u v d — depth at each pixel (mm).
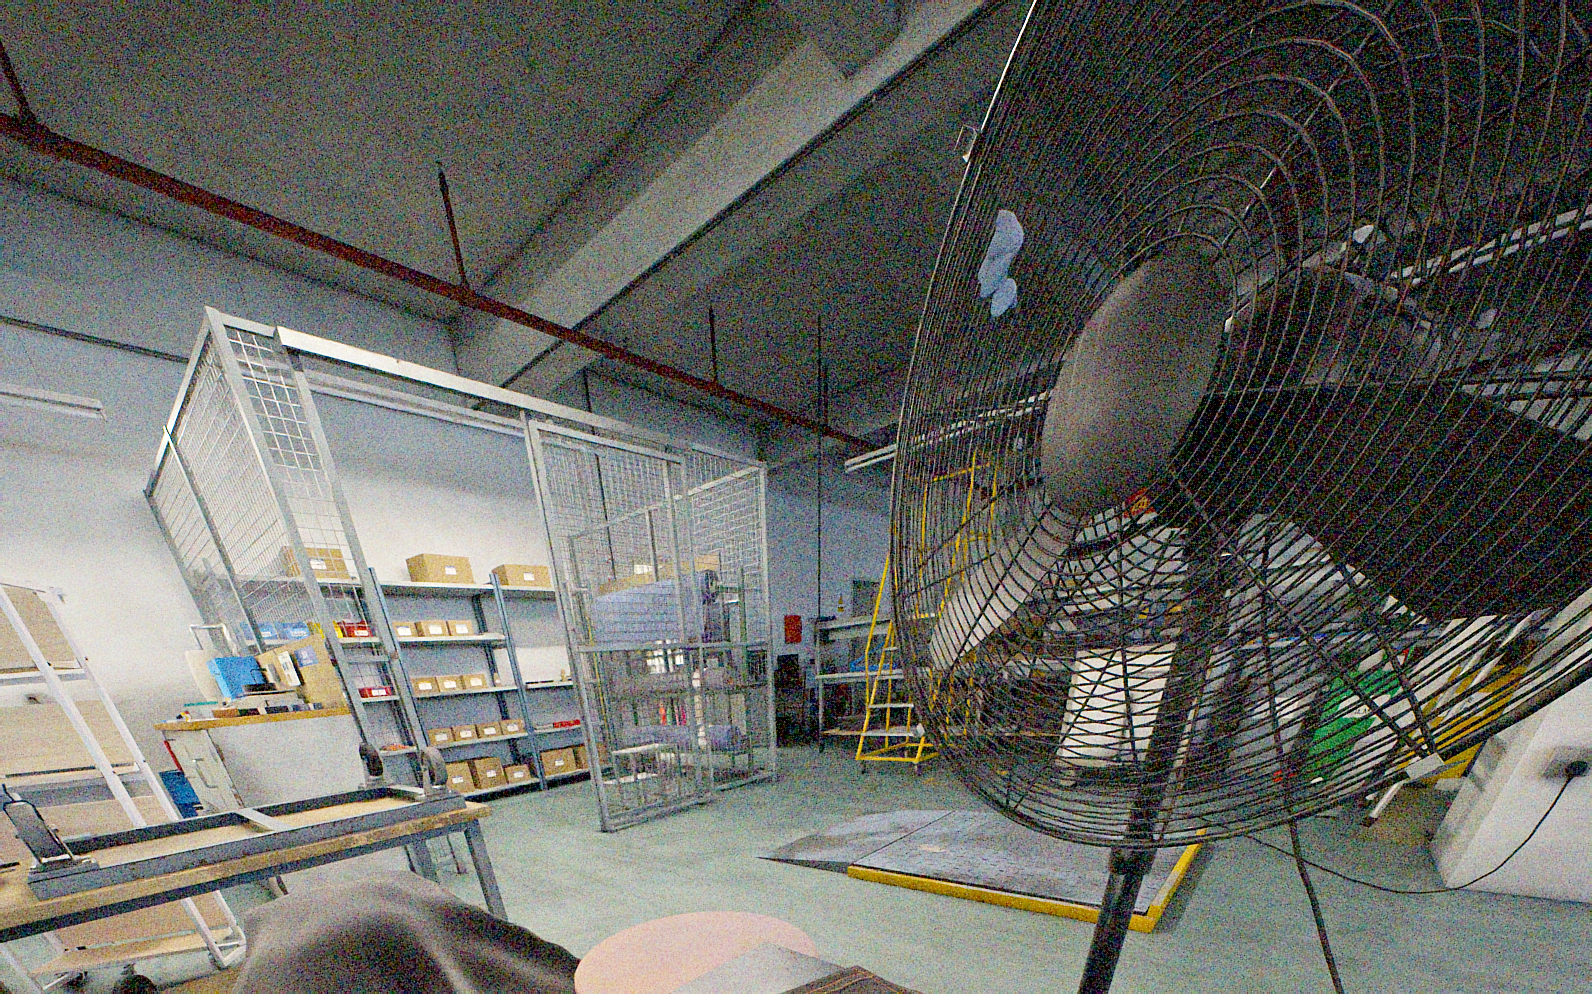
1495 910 1908
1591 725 1757
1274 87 419
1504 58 3054
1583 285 5120
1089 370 501
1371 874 2253
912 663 892
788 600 8094
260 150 2960
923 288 4544
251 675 3281
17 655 1775
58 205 3113
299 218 3390
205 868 1233
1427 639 3426
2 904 1095
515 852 3610
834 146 2602
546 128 2977
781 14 2448
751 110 2652
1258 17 370
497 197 3366
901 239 3990
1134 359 469
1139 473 490
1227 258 409
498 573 5044
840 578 8785
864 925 2198
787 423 6637
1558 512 336
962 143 596
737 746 4985
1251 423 472
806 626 8528
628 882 2894
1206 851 2636
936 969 1848
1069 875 2329
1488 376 335
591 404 5416
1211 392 437
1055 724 5022
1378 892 2102
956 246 658
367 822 1465
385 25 2462
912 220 3825
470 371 4514
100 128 2782
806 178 2760
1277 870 2366
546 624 5695
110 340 3334
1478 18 305
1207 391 439
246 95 2691
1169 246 485
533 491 5261
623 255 3328
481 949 1124
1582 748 1765
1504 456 365
